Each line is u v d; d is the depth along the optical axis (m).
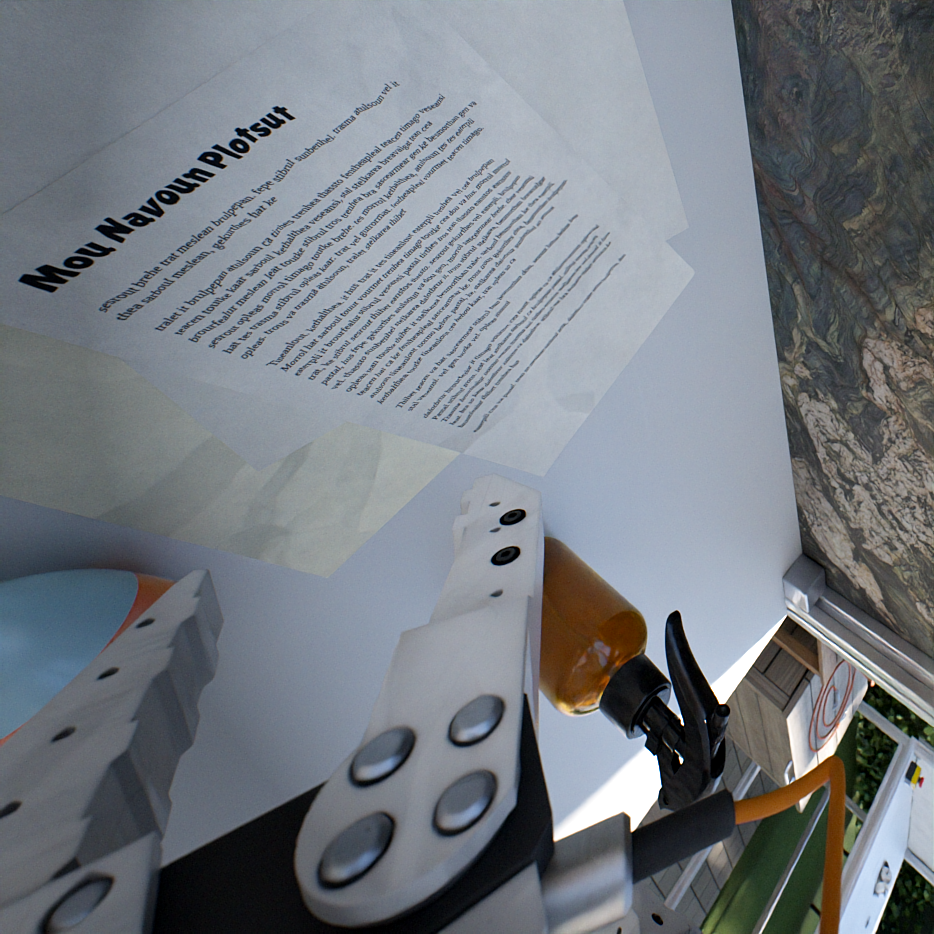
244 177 0.170
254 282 0.178
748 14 0.314
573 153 0.258
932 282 0.327
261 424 0.189
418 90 0.201
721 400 0.412
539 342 0.270
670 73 0.295
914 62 0.269
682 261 0.338
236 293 0.175
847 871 2.067
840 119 0.311
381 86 0.192
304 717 0.227
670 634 0.238
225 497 0.187
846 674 1.955
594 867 0.071
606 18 0.256
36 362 0.147
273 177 0.175
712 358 0.390
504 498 0.125
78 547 0.162
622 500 0.351
